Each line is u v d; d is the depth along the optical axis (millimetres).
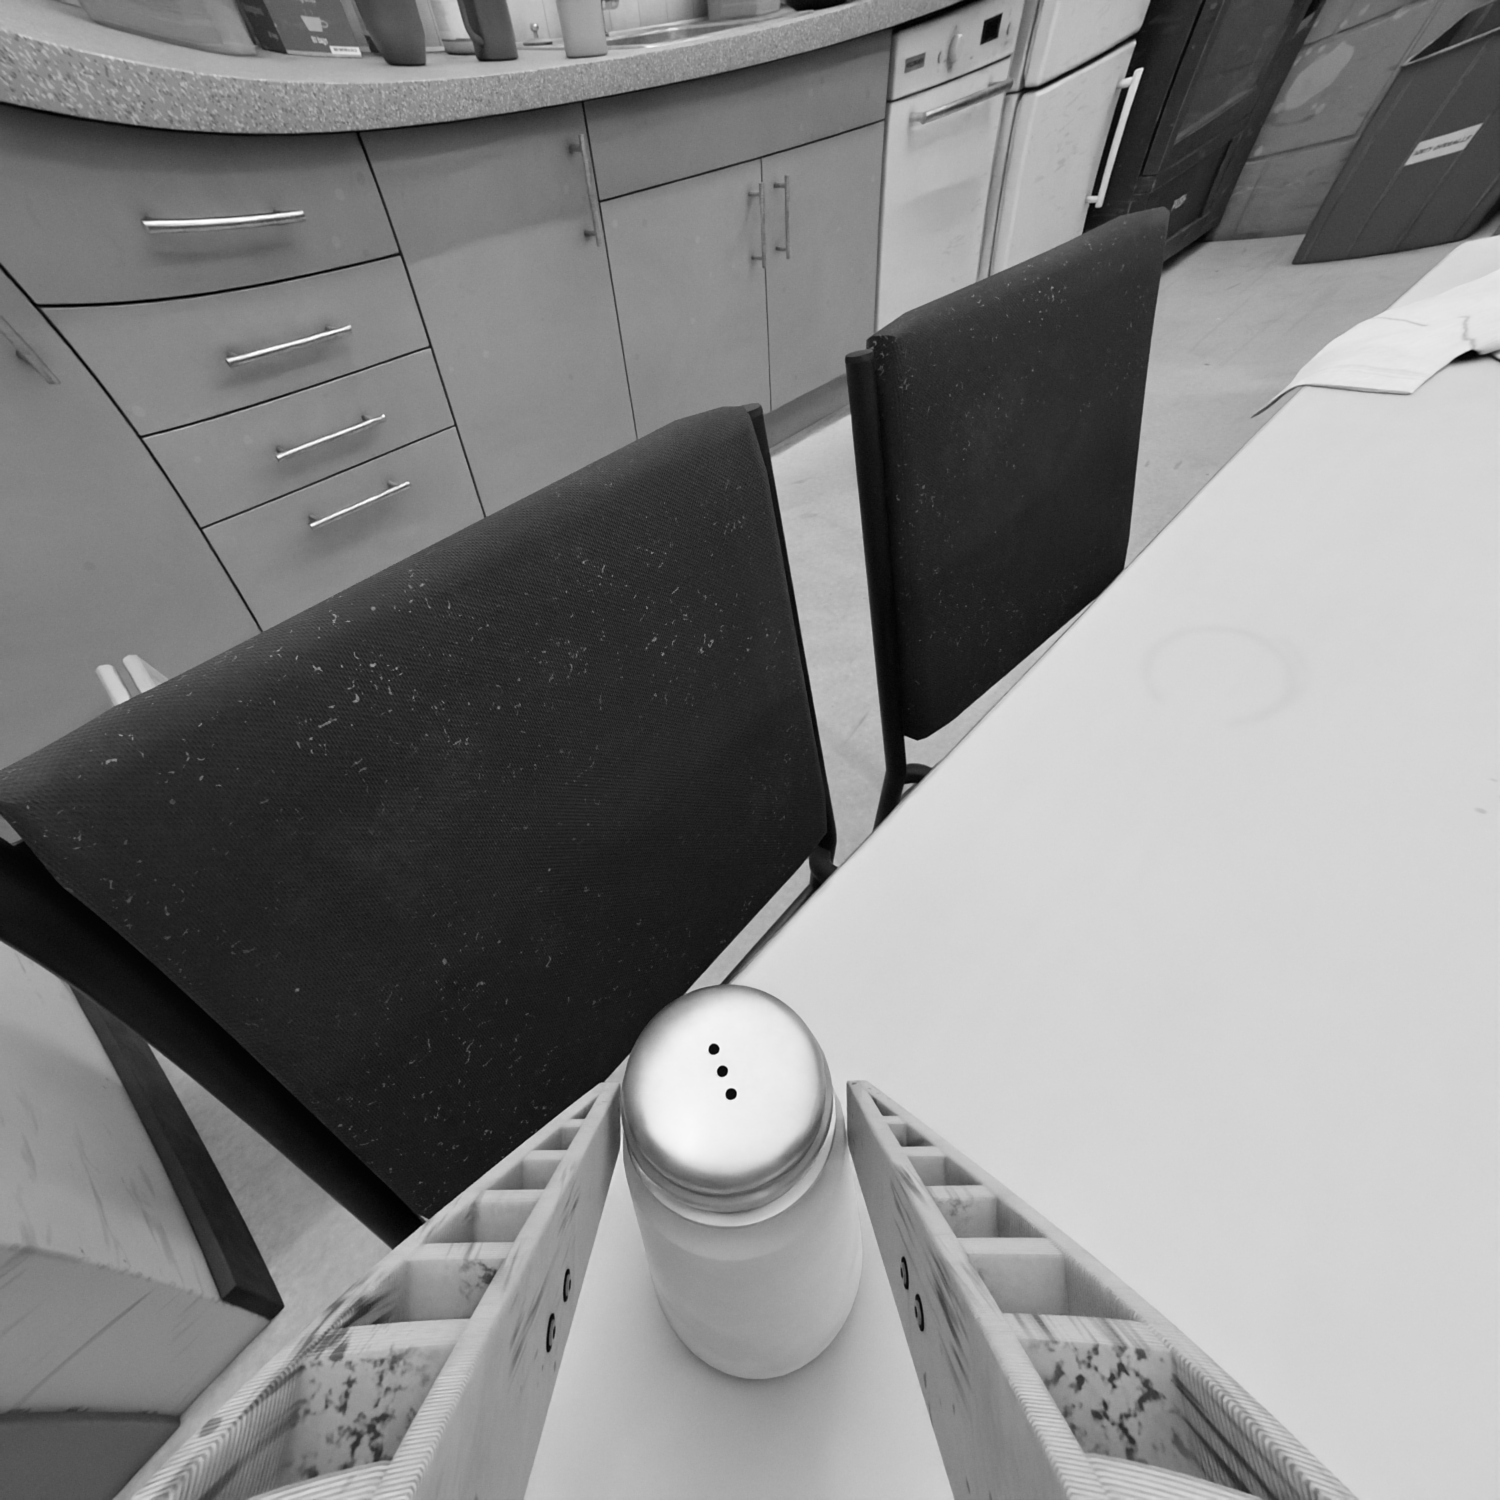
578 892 456
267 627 1425
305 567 1431
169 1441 817
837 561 1886
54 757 276
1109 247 672
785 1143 130
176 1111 992
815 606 1755
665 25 2118
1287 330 2705
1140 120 2804
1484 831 295
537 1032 464
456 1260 87
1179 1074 238
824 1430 187
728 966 1113
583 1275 117
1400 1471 187
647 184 1619
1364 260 3037
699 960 573
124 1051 994
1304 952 264
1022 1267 87
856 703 1503
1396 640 375
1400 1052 241
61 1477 750
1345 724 339
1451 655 365
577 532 393
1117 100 2742
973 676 756
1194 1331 197
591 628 413
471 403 1535
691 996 150
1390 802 307
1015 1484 67
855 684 1545
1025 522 720
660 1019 147
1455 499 457
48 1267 646
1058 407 695
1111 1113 232
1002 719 358
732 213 1811
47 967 299
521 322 1541
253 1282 832
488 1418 73
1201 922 275
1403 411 541
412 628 343
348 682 328
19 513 1135
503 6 1508
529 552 376
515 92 1335
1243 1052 242
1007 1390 67
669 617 452
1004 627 763
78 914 297
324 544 1439
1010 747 344
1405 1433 190
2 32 1008
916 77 2063
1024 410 661
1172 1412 72
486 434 1587
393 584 340
